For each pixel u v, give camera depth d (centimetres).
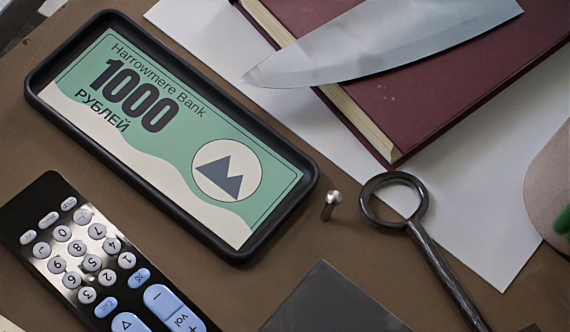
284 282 73.9
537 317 75.6
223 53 80.2
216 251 73.2
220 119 77.6
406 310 74.4
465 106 77.7
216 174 75.8
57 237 70.6
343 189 77.4
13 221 70.7
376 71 77.3
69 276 69.7
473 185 78.9
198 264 73.5
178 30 80.4
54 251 70.3
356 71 77.0
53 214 71.2
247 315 72.6
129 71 78.1
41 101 75.0
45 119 76.1
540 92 82.9
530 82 83.2
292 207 74.6
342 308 63.7
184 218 73.1
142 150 75.7
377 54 77.8
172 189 74.9
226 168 76.1
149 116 76.9
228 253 72.6
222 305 72.6
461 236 77.1
